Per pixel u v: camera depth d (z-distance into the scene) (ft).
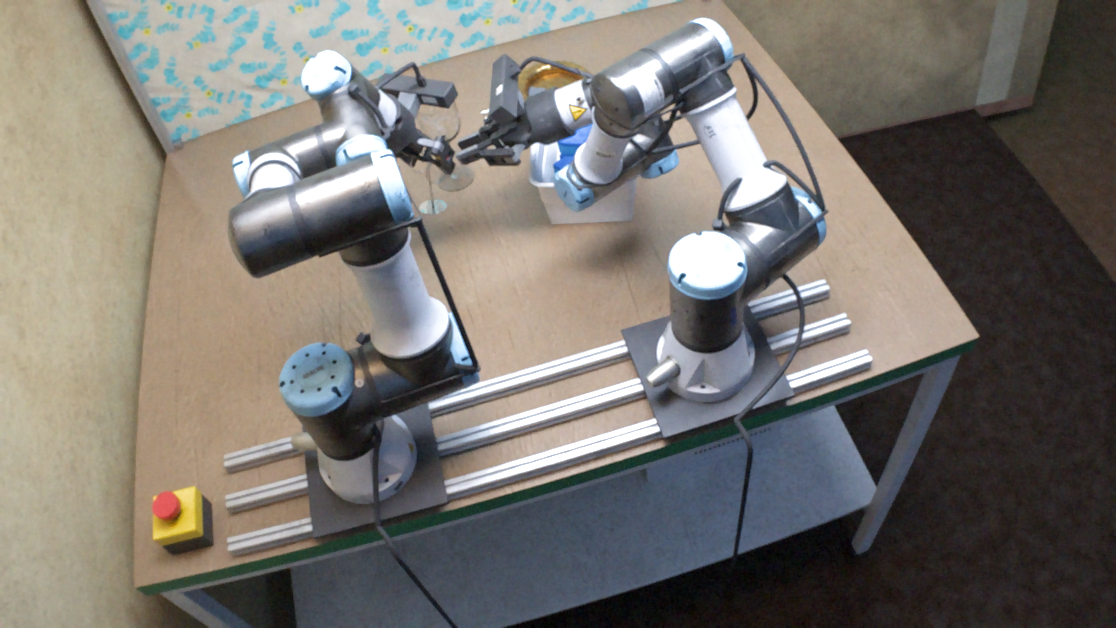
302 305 4.197
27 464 3.016
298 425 3.720
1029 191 7.665
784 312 3.755
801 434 5.514
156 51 4.764
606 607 5.716
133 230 4.760
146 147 5.235
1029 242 7.246
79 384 3.665
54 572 2.968
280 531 3.316
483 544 5.330
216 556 3.328
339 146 3.048
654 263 4.051
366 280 2.672
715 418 3.360
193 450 3.702
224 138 5.289
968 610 5.216
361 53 5.243
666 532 5.212
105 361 4.008
